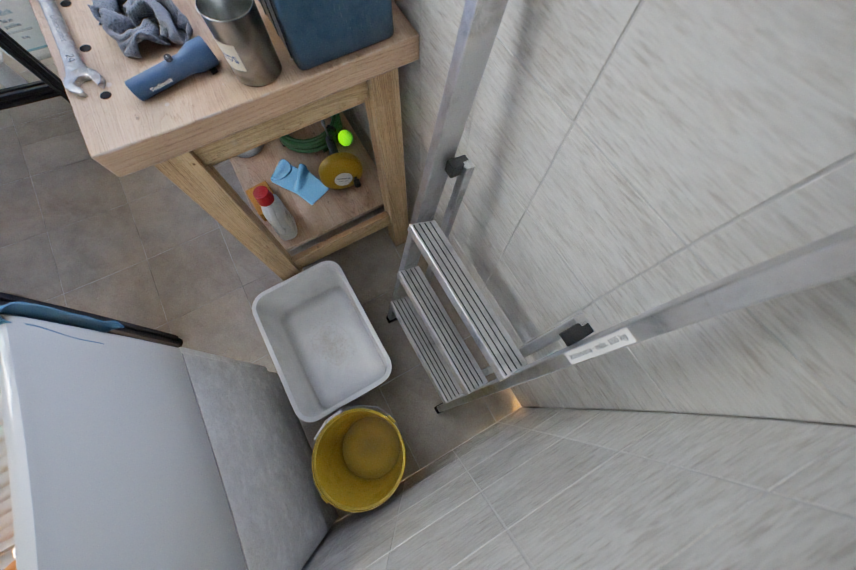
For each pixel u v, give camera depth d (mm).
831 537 229
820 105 232
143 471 521
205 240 1476
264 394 1059
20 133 1656
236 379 934
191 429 662
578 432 640
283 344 1232
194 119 565
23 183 1568
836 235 226
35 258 1449
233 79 594
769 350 332
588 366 658
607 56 334
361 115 1339
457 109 485
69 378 487
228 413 812
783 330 313
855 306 265
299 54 570
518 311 847
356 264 1436
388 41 624
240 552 629
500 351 641
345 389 1267
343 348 1317
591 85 364
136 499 491
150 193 1555
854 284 259
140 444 539
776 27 233
